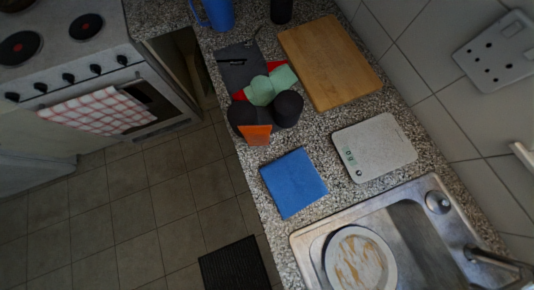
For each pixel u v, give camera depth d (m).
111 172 1.485
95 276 1.269
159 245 1.312
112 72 0.795
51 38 0.730
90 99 0.801
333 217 0.496
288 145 0.564
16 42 0.720
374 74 0.603
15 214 1.414
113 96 0.828
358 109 0.592
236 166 1.461
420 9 0.458
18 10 0.761
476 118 0.429
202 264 1.261
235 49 0.680
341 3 0.703
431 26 0.449
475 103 0.421
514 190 0.410
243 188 1.408
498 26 0.340
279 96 0.505
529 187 0.385
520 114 0.360
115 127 1.040
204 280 1.234
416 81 0.534
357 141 0.542
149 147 1.537
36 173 1.269
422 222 0.517
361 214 0.497
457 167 0.511
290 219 0.502
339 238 0.606
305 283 0.454
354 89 0.589
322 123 0.582
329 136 0.568
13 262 1.314
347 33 0.685
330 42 0.649
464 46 0.396
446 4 0.407
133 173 1.475
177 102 1.155
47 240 1.349
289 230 0.494
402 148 0.531
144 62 0.807
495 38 0.349
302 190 0.514
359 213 0.498
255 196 0.523
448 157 0.524
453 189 0.509
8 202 1.443
